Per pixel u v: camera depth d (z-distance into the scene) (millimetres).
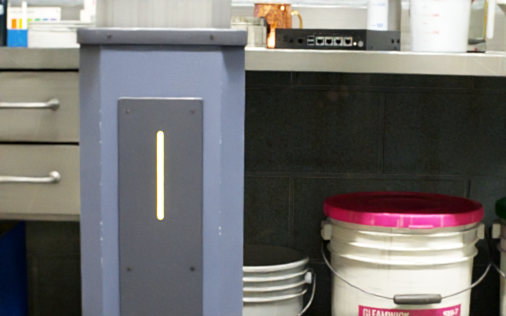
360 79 2301
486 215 2345
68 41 1739
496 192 2338
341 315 1934
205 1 950
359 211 1852
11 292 1897
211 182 959
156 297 966
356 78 2300
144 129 943
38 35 1738
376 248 1847
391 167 2328
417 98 2307
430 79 2302
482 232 1975
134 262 959
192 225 960
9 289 1879
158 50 937
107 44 931
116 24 944
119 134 941
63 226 2338
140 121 942
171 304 968
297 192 2333
